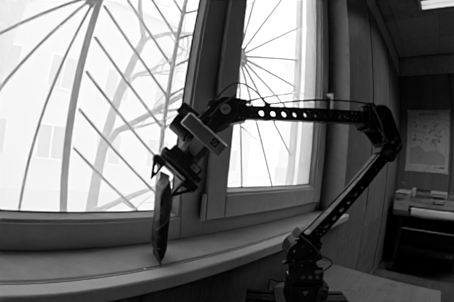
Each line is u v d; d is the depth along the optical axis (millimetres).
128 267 410
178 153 494
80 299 288
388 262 2414
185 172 490
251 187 841
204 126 406
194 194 657
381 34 2019
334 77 1264
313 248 505
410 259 2441
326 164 1251
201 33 658
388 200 2379
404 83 2843
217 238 667
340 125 1216
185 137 545
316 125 1173
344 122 549
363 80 1414
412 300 543
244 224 812
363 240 1615
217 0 687
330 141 1249
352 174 1265
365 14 1571
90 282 324
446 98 2408
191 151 501
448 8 1600
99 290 314
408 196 2212
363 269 1769
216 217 692
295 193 1012
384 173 2049
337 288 673
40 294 246
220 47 706
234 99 532
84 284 312
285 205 959
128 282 356
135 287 360
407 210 2197
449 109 2374
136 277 379
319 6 1212
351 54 1239
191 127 405
